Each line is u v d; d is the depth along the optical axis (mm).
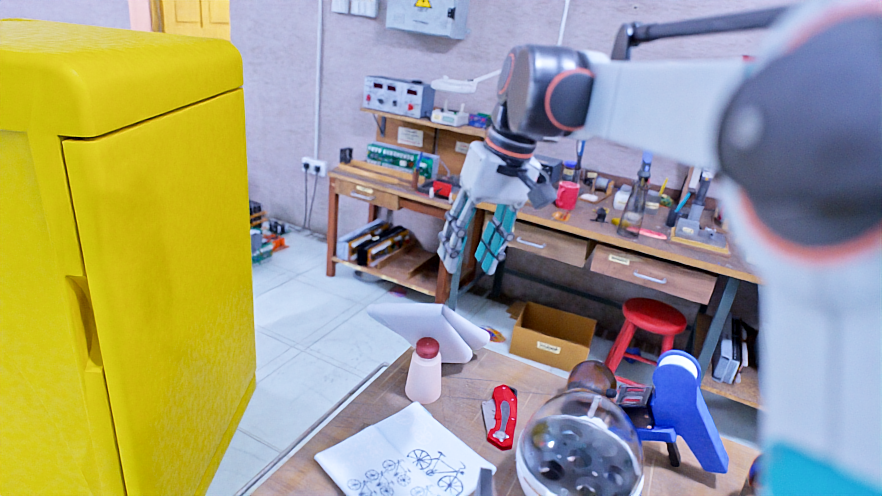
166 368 1266
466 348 930
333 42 3070
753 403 1925
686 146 340
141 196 1084
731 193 210
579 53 516
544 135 531
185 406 1398
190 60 1274
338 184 2773
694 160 331
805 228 170
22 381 1139
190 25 4245
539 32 2538
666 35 462
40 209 969
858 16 156
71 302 1033
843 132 132
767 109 158
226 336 1676
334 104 3199
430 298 2934
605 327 2847
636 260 1935
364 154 3211
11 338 1075
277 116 3427
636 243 1878
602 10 2385
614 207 2238
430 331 862
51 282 1028
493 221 753
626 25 520
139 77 1043
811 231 168
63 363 1103
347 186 2750
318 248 3359
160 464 1276
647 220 2143
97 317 1044
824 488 167
